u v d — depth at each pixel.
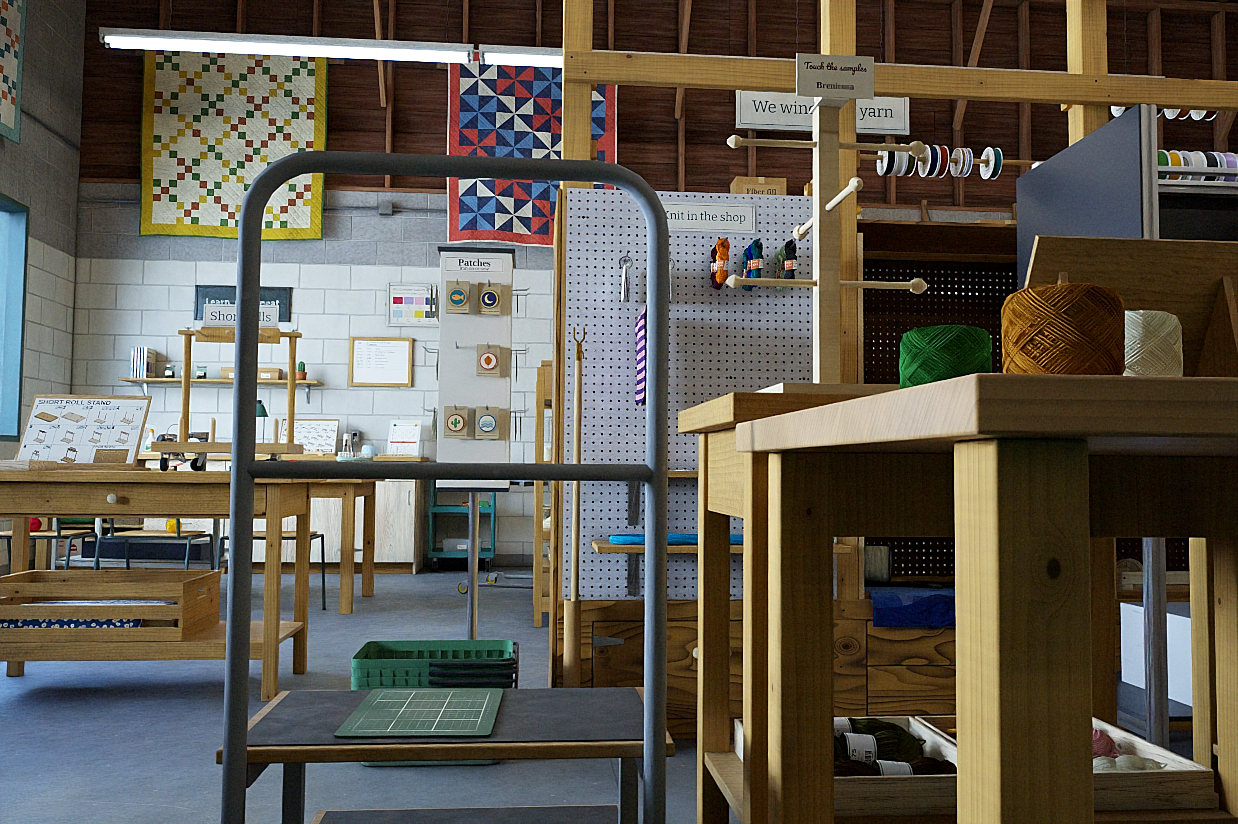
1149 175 2.390
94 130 8.138
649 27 8.599
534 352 8.217
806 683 1.095
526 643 4.581
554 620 2.979
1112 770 1.349
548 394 5.118
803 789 1.089
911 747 1.472
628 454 3.019
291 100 8.029
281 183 1.096
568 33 3.078
